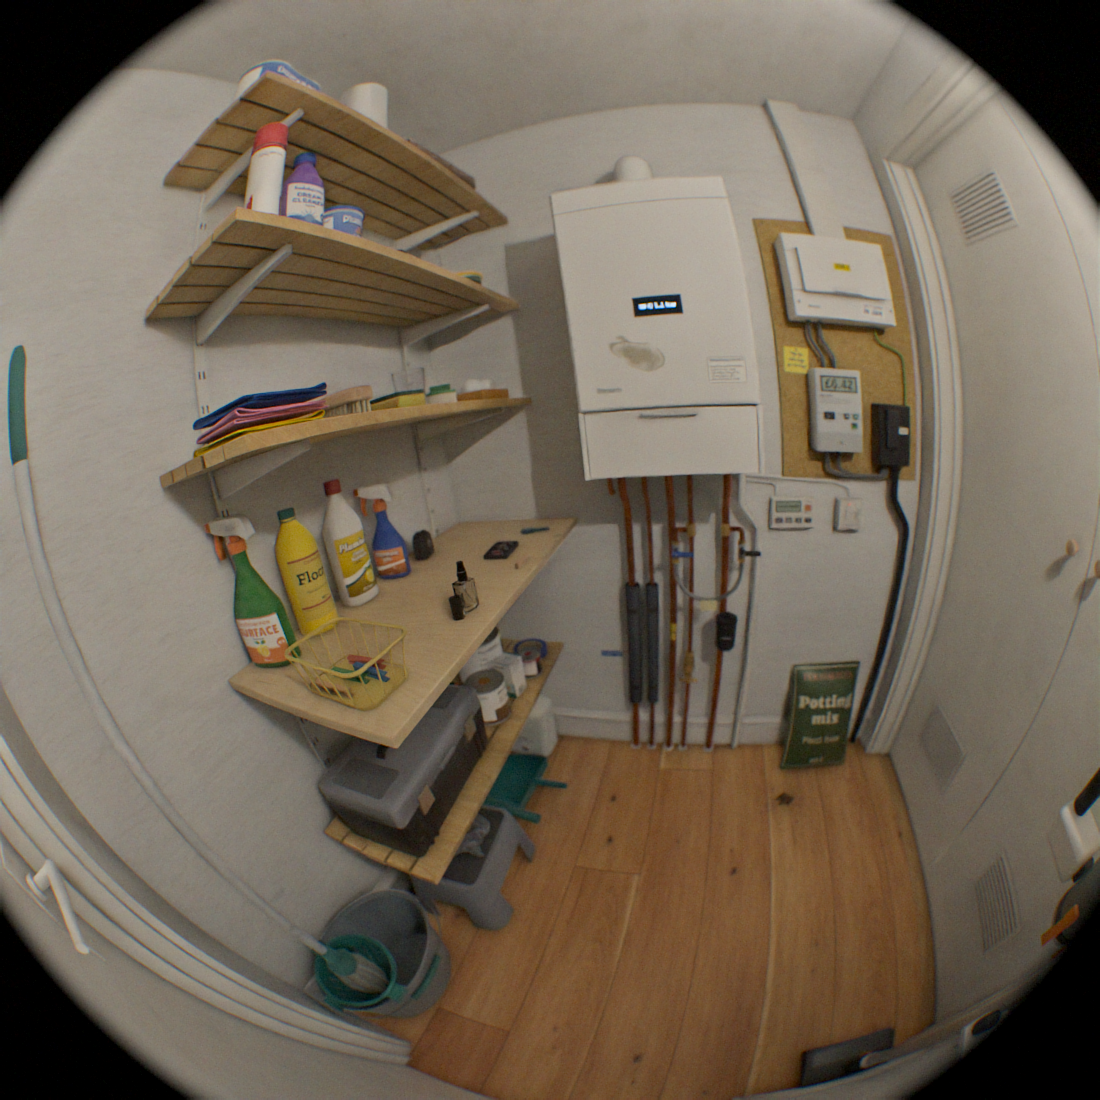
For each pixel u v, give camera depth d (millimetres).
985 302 445
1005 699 505
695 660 1347
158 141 188
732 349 747
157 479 462
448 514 1365
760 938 666
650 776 1345
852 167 599
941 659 855
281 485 733
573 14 310
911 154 381
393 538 936
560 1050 455
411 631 705
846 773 1105
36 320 156
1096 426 193
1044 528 410
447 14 271
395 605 817
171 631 487
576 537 1317
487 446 1294
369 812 640
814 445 960
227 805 525
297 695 537
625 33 375
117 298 301
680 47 404
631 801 1253
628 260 735
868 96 325
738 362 752
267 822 603
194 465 407
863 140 515
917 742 907
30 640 220
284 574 674
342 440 897
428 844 702
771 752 1316
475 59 469
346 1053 276
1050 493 379
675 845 1049
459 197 782
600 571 1334
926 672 938
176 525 505
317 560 708
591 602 1383
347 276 574
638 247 717
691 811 1162
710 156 752
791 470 1037
